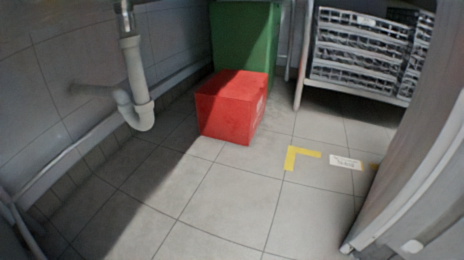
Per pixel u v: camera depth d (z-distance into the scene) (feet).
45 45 1.485
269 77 3.841
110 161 2.691
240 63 3.642
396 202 0.919
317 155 2.711
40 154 1.670
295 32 4.474
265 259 1.574
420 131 1.015
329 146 2.860
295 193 2.199
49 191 1.782
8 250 0.707
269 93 4.371
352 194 2.084
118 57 2.577
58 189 1.916
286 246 1.666
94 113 2.398
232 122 2.781
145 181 2.400
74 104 2.058
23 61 1.286
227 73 3.341
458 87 0.499
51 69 1.643
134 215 1.971
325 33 4.006
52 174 1.846
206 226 1.898
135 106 1.467
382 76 2.693
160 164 2.661
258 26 3.084
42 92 1.597
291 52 4.562
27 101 1.434
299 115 3.623
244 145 2.940
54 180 1.876
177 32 3.762
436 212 0.687
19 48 1.199
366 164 2.471
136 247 1.651
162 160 2.727
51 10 0.457
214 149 2.908
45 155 1.738
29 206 1.503
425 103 1.091
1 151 1.179
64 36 1.678
